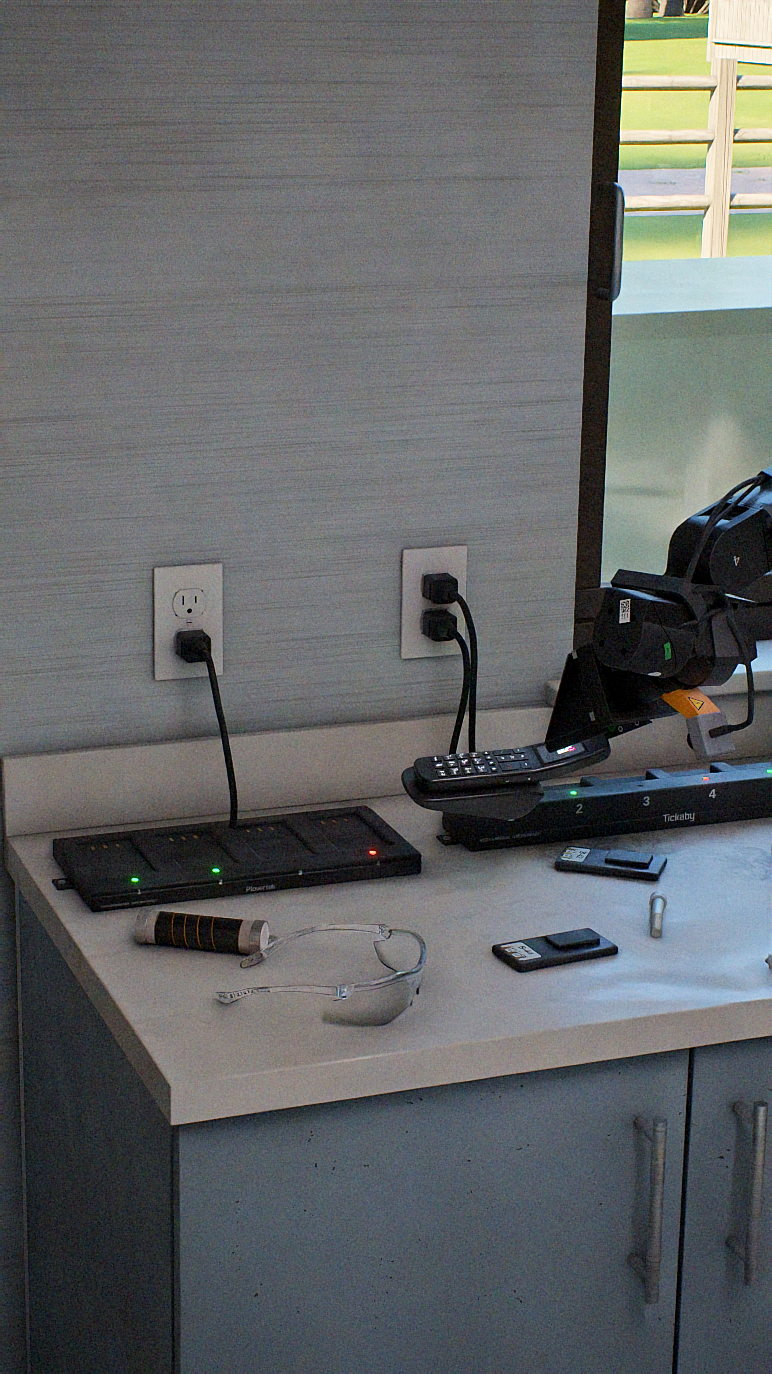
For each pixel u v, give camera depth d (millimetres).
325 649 2516
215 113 2328
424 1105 2019
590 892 2315
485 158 2434
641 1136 2103
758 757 2715
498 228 2459
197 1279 1987
